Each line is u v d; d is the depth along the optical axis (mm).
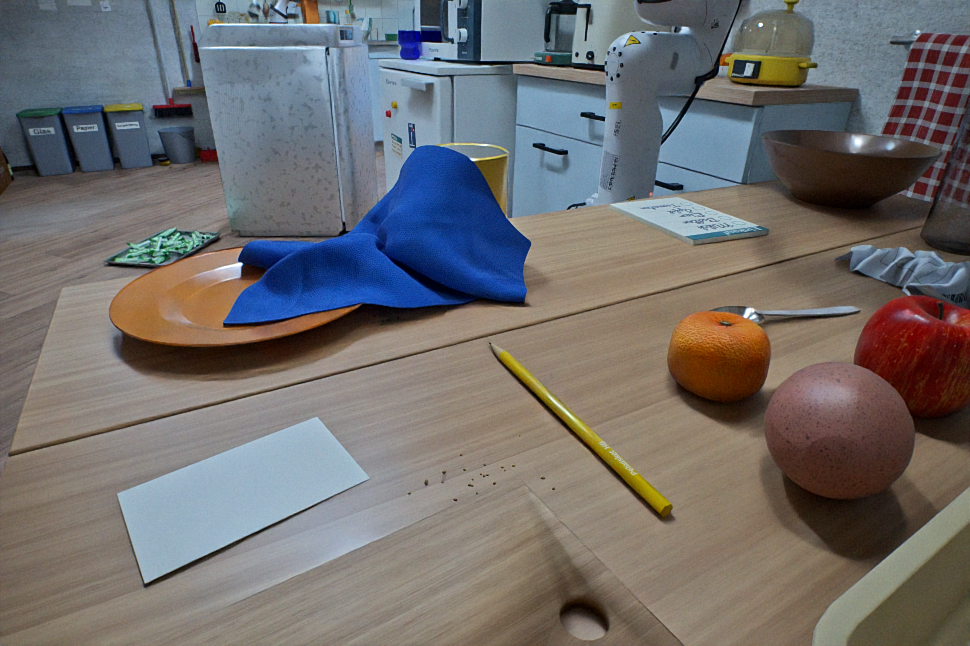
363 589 200
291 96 2518
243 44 2424
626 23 1456
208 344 334
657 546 229
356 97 2665
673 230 588
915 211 697
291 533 231
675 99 1259
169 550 220
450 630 186
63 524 232
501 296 429
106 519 235
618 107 884
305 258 418
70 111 3854
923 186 1080
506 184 485
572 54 1573
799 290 465
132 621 194
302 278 419
